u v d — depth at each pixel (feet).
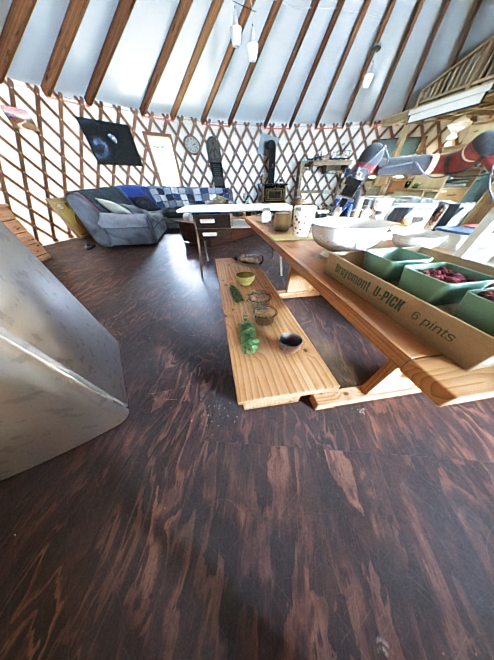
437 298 1.183
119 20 7.550
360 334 4.362
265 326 2.527
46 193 10.400
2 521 1.999
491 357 0.767
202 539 1.887
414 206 5.245
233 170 17.042
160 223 11.982
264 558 1.789
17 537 1.908
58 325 2.208
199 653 1.432
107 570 1.741
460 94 9.814
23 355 1.534
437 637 1.474
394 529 1.931
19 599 1.624
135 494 2.163
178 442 2.590
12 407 1.656
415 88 12.212
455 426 2.727
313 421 2.800
